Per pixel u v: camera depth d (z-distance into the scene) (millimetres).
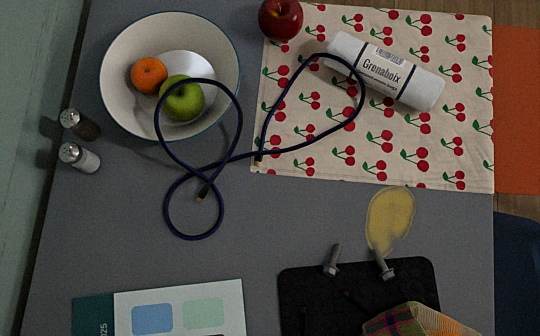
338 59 742
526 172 1036
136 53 795
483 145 766
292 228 745
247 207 755
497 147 1054
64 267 739
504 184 1022
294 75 795
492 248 729
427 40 816
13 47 686
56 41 804
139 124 756
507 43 1109
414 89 731
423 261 723
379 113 786
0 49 657
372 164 766
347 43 748
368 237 738
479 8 1647
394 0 1664
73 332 709
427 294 711
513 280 993
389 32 822
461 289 715
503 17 1636
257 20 836
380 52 745
